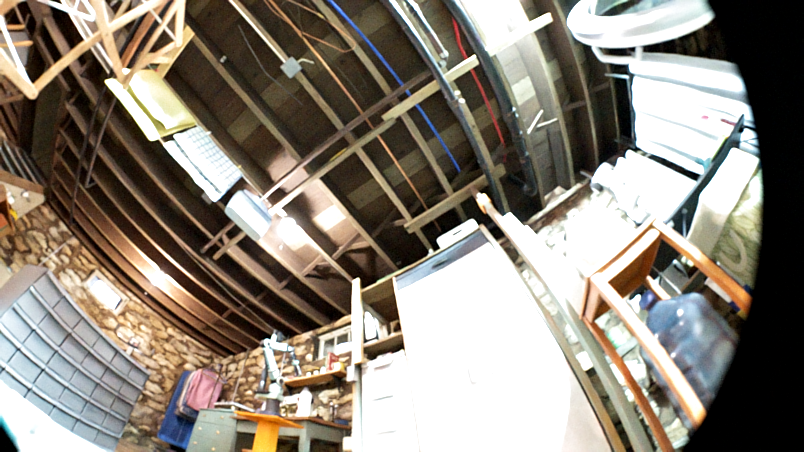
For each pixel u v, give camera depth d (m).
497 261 1.258
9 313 0.259
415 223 1.914
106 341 0.690
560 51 1.288
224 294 2.649
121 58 1.165
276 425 1.048
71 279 1.925
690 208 0.384
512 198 2.097
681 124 0.638
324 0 1.315
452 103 1.325
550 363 0.664
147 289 2.630
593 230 0.581
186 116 1.159
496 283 1.159
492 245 1.379
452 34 1.413
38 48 0.884
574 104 1.432
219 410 1.748
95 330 0.648
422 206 2.152
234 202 1.191
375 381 1.182
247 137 1.840
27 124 1.387
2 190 0.862
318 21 1.398
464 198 1.794
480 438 0.613
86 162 1.668
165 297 2.828
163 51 0.625
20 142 1.395
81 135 1.671
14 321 0.271
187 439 1.886
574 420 0.427
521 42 1.303
